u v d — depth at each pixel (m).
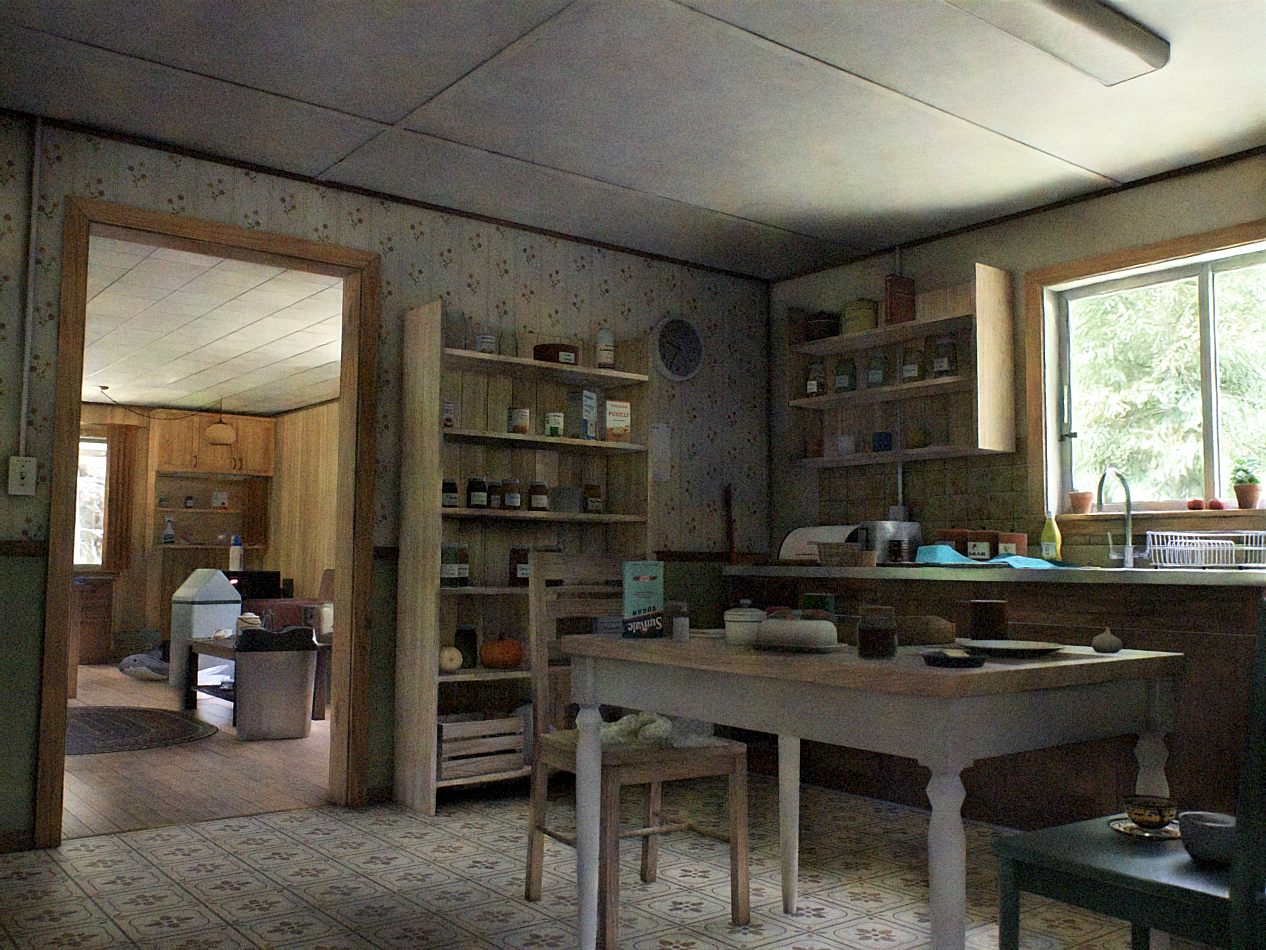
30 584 3.592
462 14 2.963
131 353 7.934
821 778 4.597
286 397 10.000
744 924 2.874
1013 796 3.826
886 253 5.134
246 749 5.456
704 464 5.392
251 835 3.758
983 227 4.727
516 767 4.332
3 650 3.535
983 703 1.889
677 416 5.304
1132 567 4.020
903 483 4.995
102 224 3.783
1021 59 3.200
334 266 4.294
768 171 4.131
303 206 4.224
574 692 2.614
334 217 4.298
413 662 4.230
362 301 4.338
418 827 3.891
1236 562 3.830
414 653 4.228
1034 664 1.964
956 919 1.790
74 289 3.706
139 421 10.638
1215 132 3.726
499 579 4.642
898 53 3.168
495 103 3.538
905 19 2.970
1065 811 3.673
